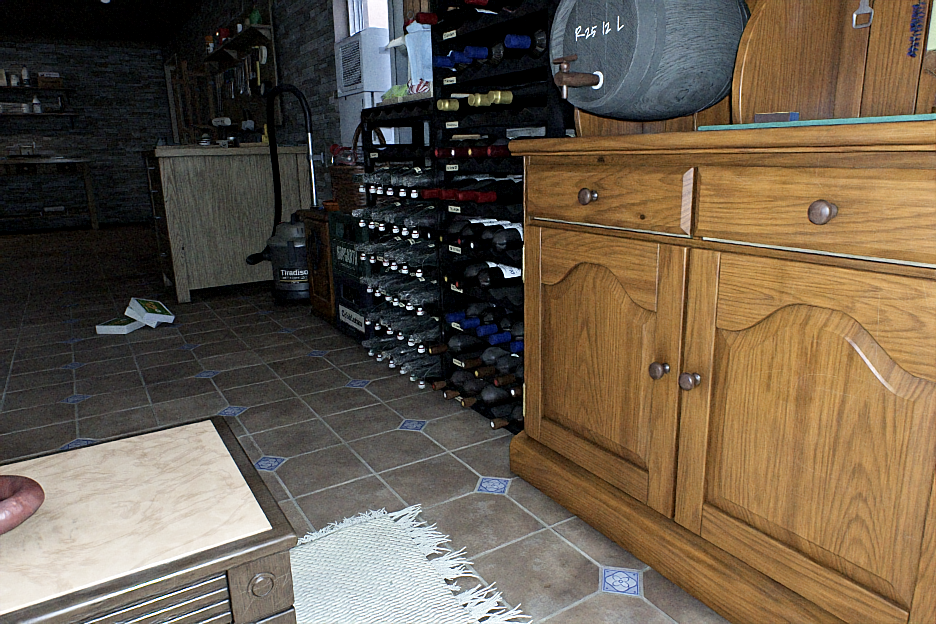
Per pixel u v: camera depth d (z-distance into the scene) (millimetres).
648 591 1231
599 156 1311
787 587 1061
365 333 2791
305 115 3753
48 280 4617
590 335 1390
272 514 778
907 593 905
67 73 7975
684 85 1252
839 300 916
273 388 2357
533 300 1542
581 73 1252
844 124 863
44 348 2939
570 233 1391
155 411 2173
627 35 1204
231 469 887
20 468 906
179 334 3116
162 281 4464
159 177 3651
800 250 976
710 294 1103
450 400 2199
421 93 2138
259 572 736
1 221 7919
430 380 2356
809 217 904
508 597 1225
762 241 1011
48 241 6866
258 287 4172
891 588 921
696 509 1202
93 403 2259
